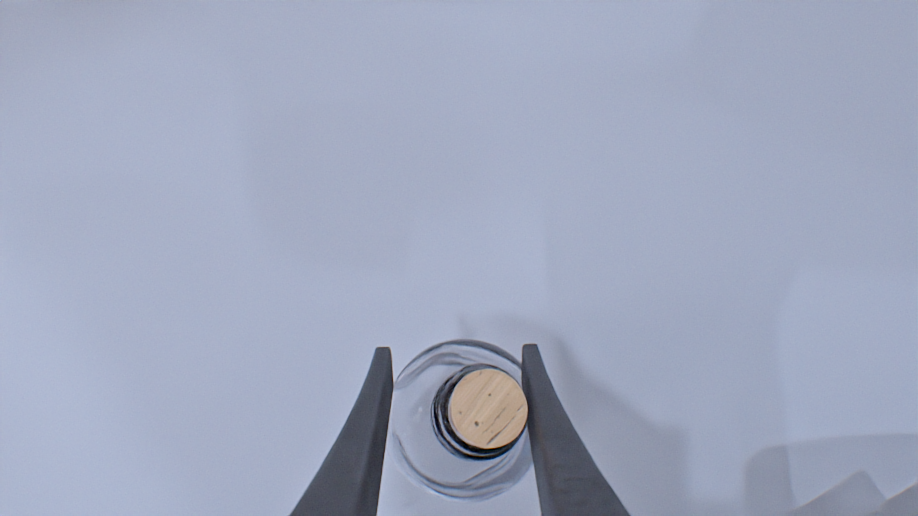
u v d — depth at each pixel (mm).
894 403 325
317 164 329
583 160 326
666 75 324
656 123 325
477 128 327
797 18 322
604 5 324
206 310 332
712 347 327
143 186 331
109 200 332
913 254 323
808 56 322
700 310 326
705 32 323
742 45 323
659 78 324
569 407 329
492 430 135
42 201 332
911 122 322
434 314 329
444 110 327
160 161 331
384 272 329
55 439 335
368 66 327
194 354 332
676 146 325
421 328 330
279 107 329
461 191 328
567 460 120
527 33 325
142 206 331
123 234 332
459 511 331
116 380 334
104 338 333
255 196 330
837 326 325
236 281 331
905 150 322
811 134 323
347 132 328
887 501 326
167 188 331
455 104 327
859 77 322
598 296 327
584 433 329
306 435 332
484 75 326
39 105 331
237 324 332
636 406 328
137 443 334
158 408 334
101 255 332
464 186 328
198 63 329
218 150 330
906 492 326
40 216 333
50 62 331
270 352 332
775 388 326
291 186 329
